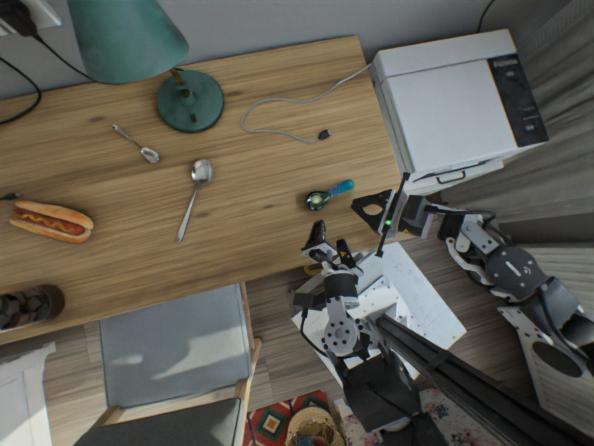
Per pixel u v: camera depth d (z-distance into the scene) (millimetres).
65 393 1156
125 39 258
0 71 507
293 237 559
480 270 388
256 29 565
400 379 333
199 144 570
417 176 695
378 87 694
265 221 559
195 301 785
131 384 740
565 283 934
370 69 712
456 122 646
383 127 604
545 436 296
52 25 432
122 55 264
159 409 1174
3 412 914
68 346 1180
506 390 370
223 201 558
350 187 571
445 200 1388
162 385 748
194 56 596
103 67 270
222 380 763
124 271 528
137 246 535
